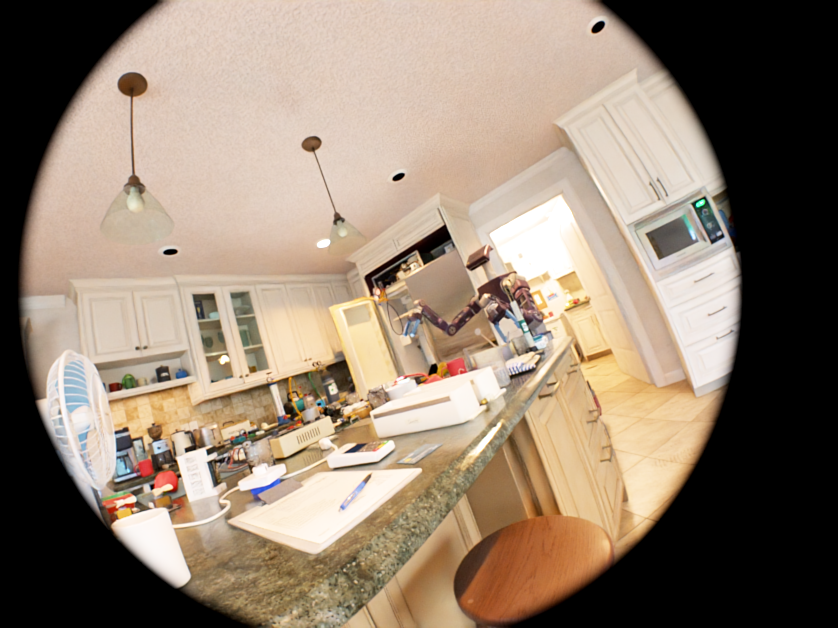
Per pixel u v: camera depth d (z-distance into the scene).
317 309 3.797
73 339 2.199
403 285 3.494
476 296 2.373
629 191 2.157
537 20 1.432
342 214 2.745
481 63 1.637
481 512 0.880
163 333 2.504
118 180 1.494
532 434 0.787
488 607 0.438
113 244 1.947
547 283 5.549
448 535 0.785
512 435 0.823
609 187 2.245
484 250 2.166
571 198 2.934
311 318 3.671
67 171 1.277
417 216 3.203
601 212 2.788
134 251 2.118
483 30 1.425
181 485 1.082
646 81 2.162
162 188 1.687
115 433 1.859
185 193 1.802
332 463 0.711
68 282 2.094
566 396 1.144
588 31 1.550
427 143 2.202
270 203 2.227
